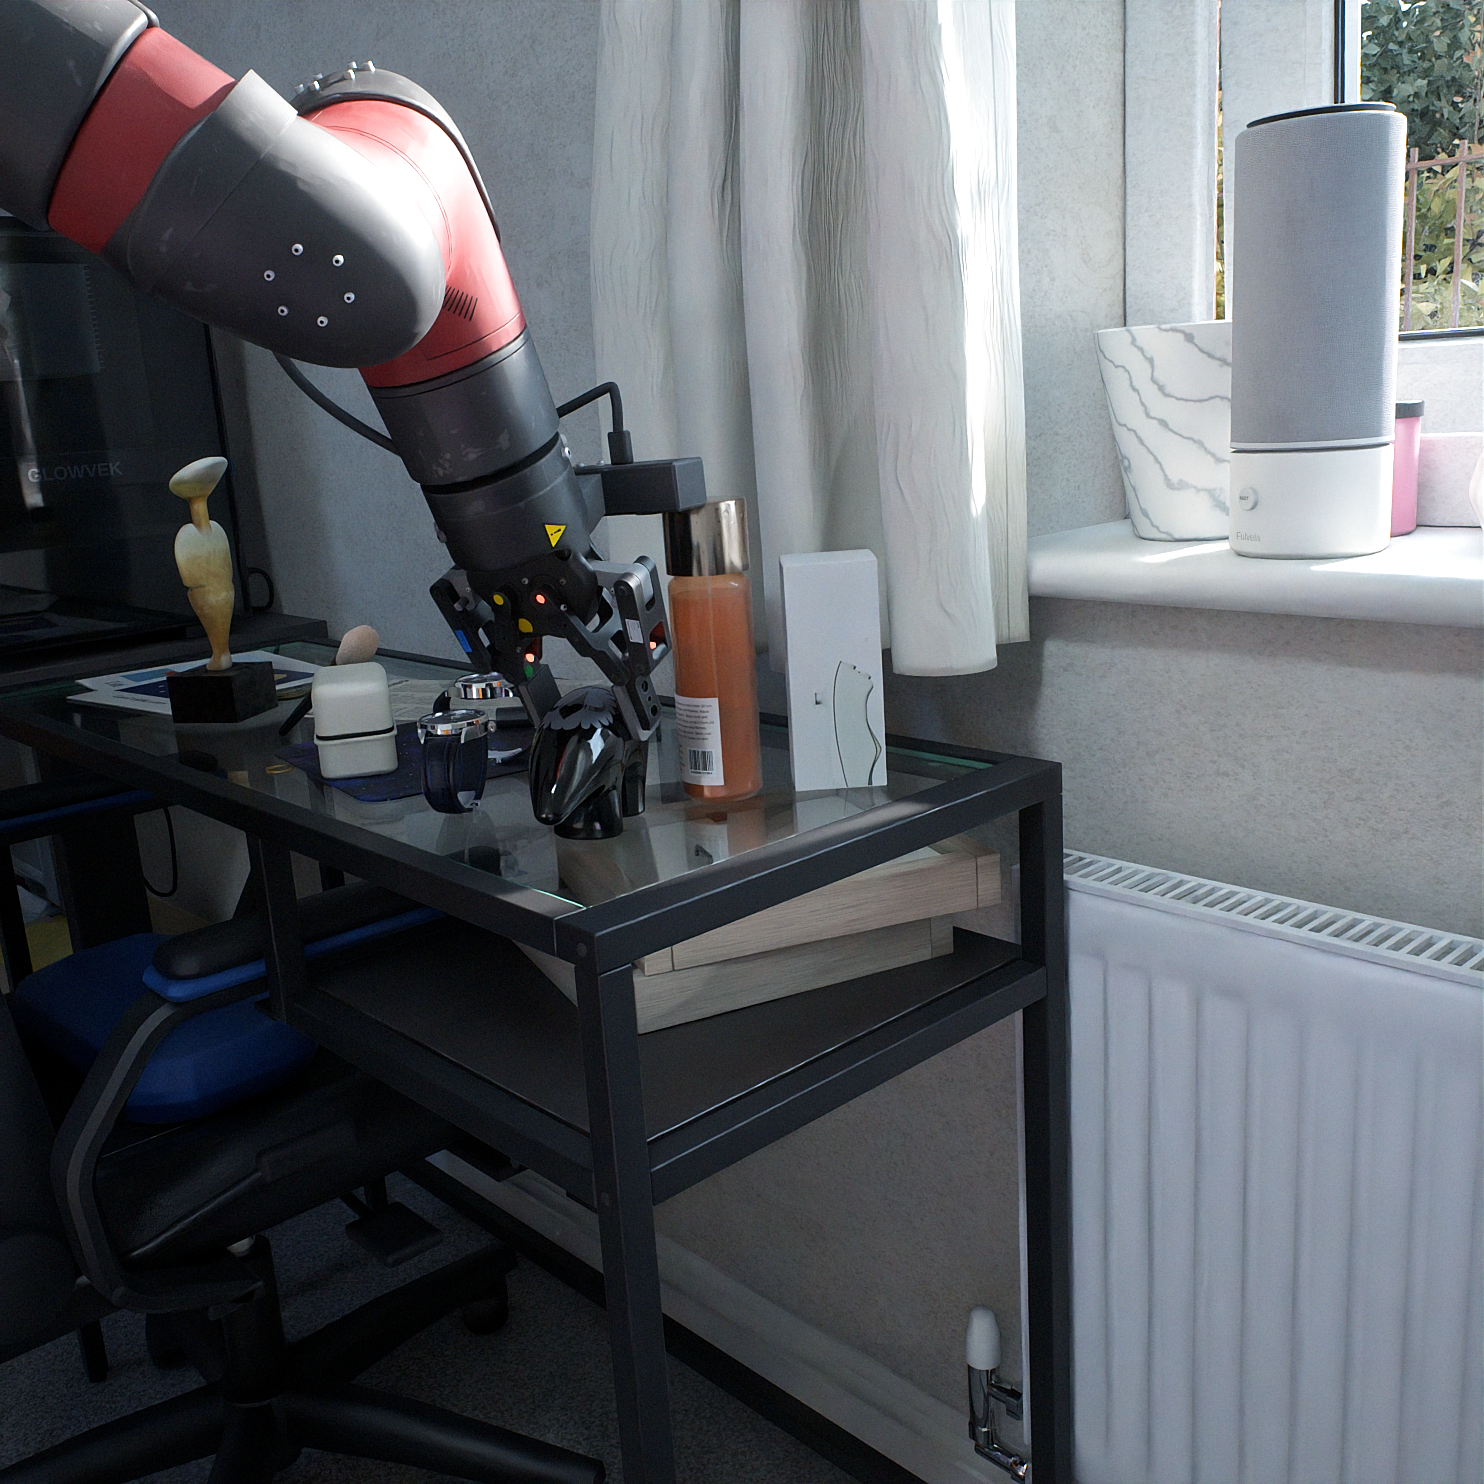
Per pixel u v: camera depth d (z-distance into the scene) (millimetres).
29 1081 925
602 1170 695
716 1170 732
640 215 976
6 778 2973
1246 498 870
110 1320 1653
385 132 582
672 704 1131
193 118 498
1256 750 911
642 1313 710
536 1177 1678
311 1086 1128
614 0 957
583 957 667
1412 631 825
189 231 508
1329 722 872
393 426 697
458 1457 1269
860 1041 823
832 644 850
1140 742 972
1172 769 958
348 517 1701
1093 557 934
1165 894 983
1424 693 827
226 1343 1308
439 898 758
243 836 2128
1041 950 910
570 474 736
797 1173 1338
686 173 906
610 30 963
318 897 1010
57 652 1635
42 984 1233
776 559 913
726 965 861
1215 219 1176
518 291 1372
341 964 1009
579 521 740
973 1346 1094
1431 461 962
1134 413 963
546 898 710
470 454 692
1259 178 828
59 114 482
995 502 922
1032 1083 938
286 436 1773
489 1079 803
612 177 980
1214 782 938
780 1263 1385
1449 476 956
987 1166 1158
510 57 1309
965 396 834
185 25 1745
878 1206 1264
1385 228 816
